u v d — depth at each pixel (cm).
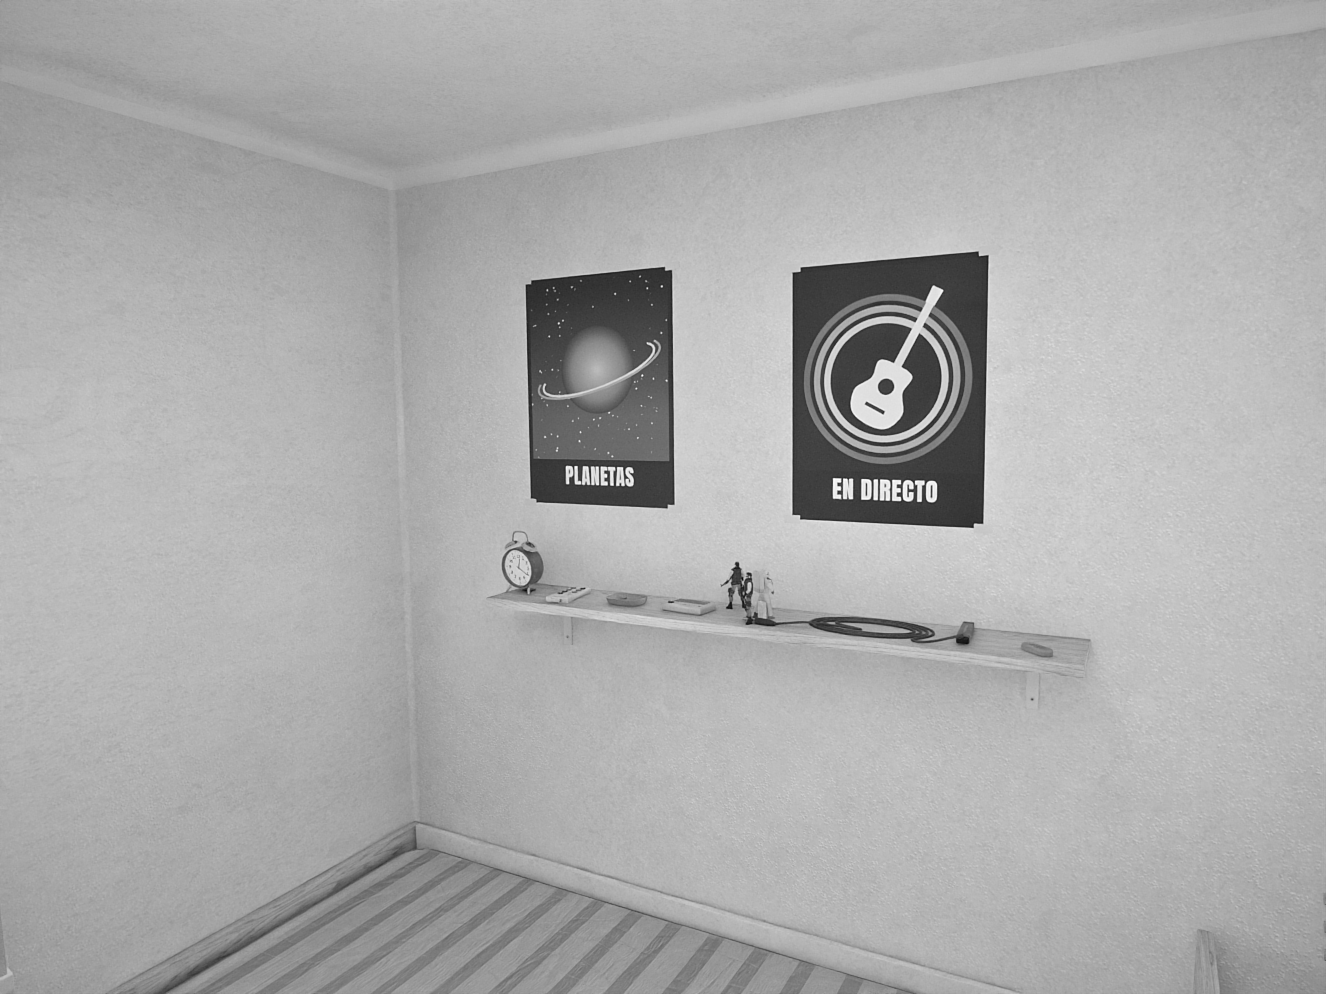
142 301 179.8
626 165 203.5
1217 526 153.2
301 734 218.6
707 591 202.9
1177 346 153.8
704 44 157.6
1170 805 160.5
